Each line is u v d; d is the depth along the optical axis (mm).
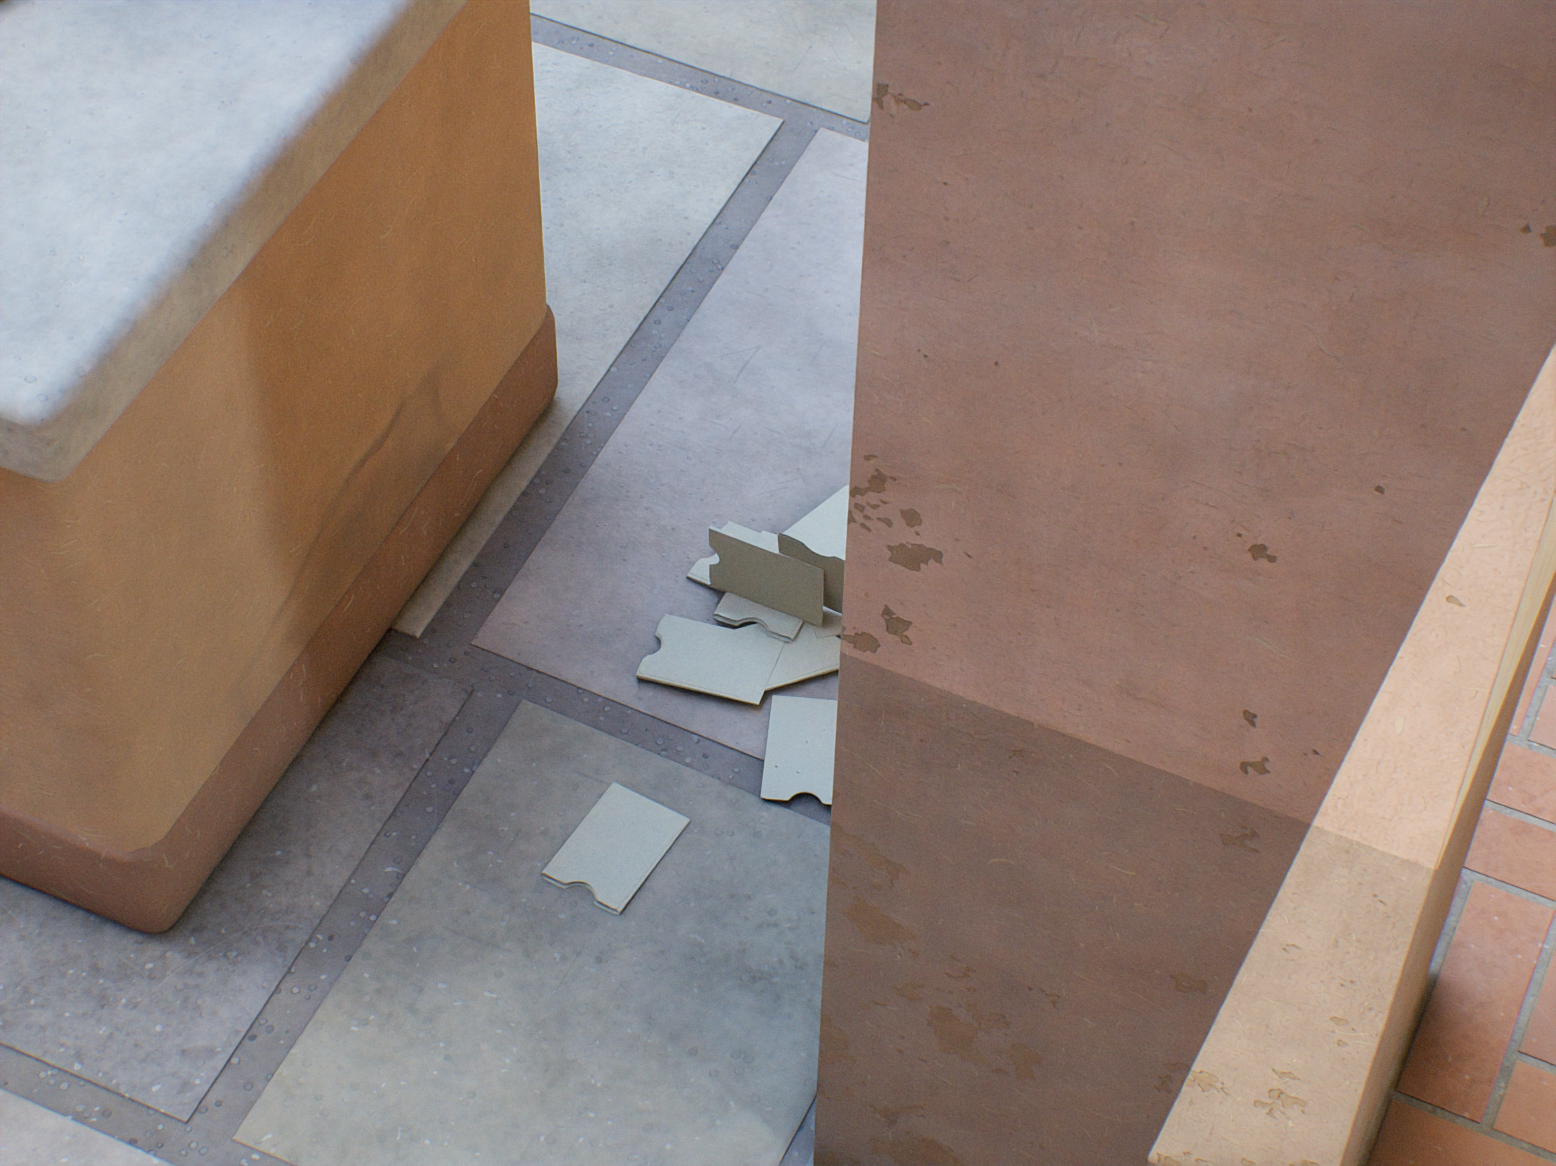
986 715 1467
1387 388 1206
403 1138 1869
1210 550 1316
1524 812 2045
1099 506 1326
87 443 1594
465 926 1969
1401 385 1201
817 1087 1791
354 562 2024
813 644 2118
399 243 1918
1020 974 1614
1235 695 1378
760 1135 1874
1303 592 1310
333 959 1955
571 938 1964
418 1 1780
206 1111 1883
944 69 1186
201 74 1717
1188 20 1119
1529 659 1659
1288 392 1230
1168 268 1210
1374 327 1186
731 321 2332
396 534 2069
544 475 2230
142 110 1697
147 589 1759
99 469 1658
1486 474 1216
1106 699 1419
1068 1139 1711
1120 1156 1700
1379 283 1169
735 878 1997
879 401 1339
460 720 2082
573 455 2243
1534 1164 1873
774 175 2446
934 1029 1690
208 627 1851
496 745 2064
